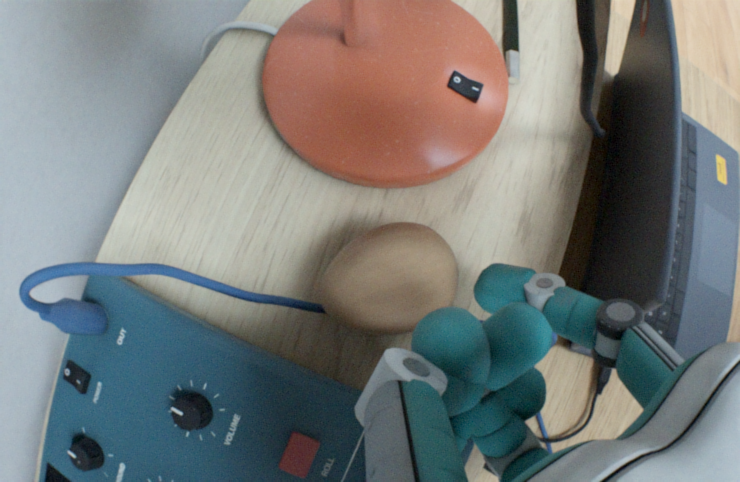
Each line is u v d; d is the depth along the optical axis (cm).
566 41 26.3
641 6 27.5
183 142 23.2
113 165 30.3
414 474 6.7
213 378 16.7
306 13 23.6
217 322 21.2
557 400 35.1
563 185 23.8
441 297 17.6
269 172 23.1
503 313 12.5
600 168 40.2
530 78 25.3
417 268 17.2
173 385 16.5
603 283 28.2
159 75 31.1
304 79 22.2
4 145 17.7
